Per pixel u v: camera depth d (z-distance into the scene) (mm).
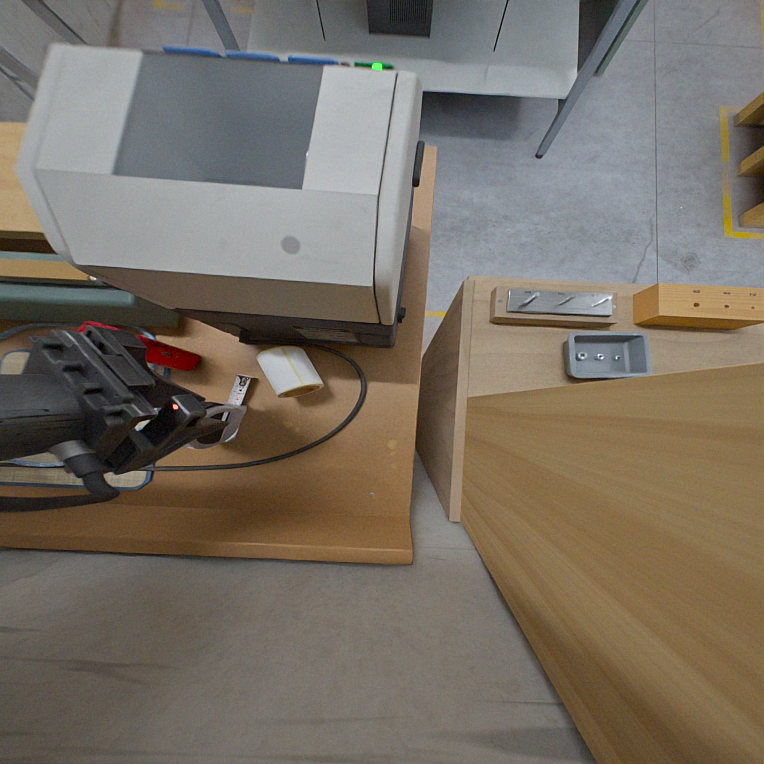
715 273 1219
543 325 297
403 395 268
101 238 118
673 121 1292
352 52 1040
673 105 1301
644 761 73
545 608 122
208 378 268
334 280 124
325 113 111
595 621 93
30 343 269
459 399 288
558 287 302
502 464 182
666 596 71
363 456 262
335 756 93
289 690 113
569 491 112
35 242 280
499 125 1280
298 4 1058
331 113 111
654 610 74
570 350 273
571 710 101
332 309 160
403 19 1003
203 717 102
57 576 176
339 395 268
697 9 1355
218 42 1307
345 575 190
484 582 190
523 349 295
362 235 115
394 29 1031
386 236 114
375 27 1029
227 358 270
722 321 277
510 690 117
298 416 265
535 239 1226
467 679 121
